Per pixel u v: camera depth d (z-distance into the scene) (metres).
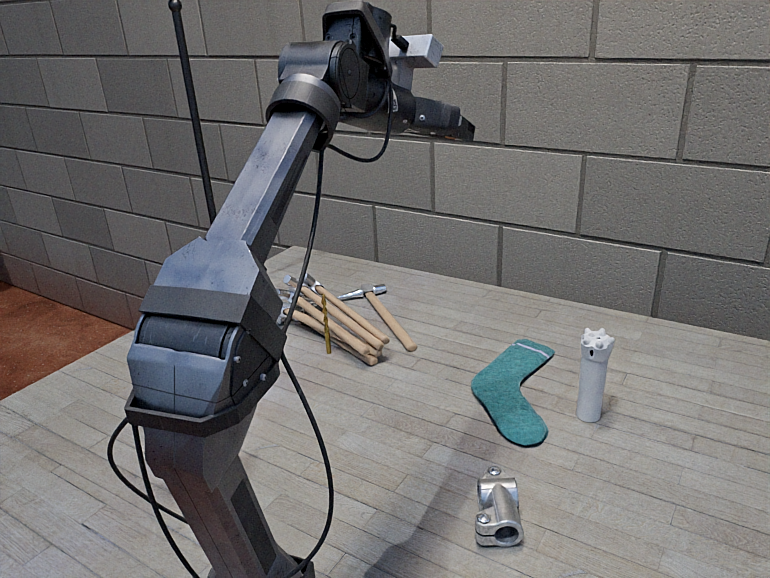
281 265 1.663
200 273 0.439
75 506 0.895
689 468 0.900
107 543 0.830
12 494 0.924
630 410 1.028
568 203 1.484
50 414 1.103
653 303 1.468
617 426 0.993
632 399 1.055
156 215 2.426
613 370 1.136
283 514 0.862
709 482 0.873
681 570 0.746
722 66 1.202
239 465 0.461
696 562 0.755
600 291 1.527
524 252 1.600
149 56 2.093
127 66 2.173
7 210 3.117
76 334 2.896
